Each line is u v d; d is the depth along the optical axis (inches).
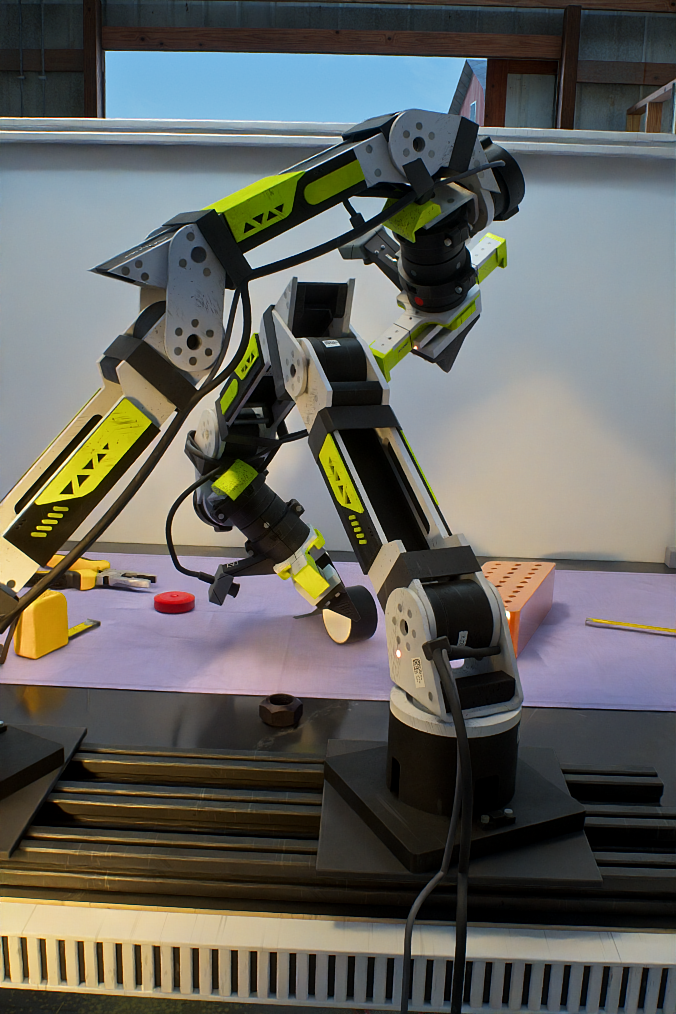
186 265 28.08
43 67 255.89
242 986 24.64
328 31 252.44
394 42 252.47
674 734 36.22
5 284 56.33
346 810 27.83
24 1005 69.04
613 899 25.58
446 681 24.35
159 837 26.61
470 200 32.88
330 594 40.92
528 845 26.30
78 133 53.17
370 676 40.72
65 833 26.63
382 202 54.54
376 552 28.82
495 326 55.84
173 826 28.44
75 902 25.66
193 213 29.13
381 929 25.10
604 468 57.43
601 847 28.00
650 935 25.05
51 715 36.35
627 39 252.50
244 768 30.60
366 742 31.95
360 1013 69.50
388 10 253.13
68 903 25.64
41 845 26.02
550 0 246.44
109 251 55.70
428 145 31.02
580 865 25.43
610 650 44.28
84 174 54.79
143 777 31.02
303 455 57.93
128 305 56.35
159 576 53.11
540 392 56.58
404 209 31.93
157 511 59.03
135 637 44.23
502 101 258.62
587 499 57.88
